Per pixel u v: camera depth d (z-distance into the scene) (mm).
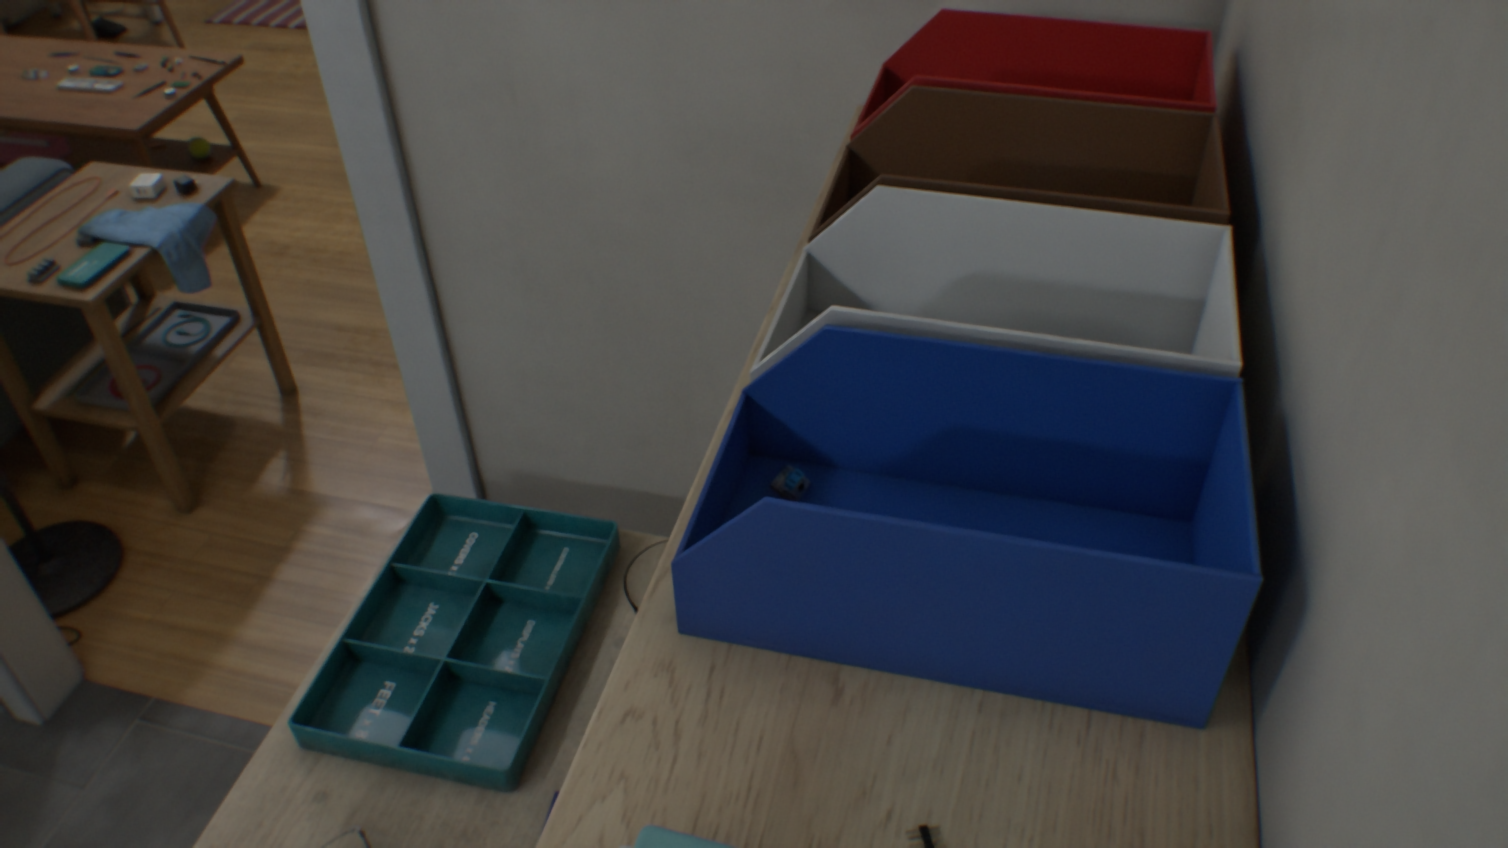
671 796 427
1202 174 654
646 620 491
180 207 2402
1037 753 437
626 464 1284
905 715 452
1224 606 398
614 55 971
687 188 1036
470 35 994
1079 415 498
